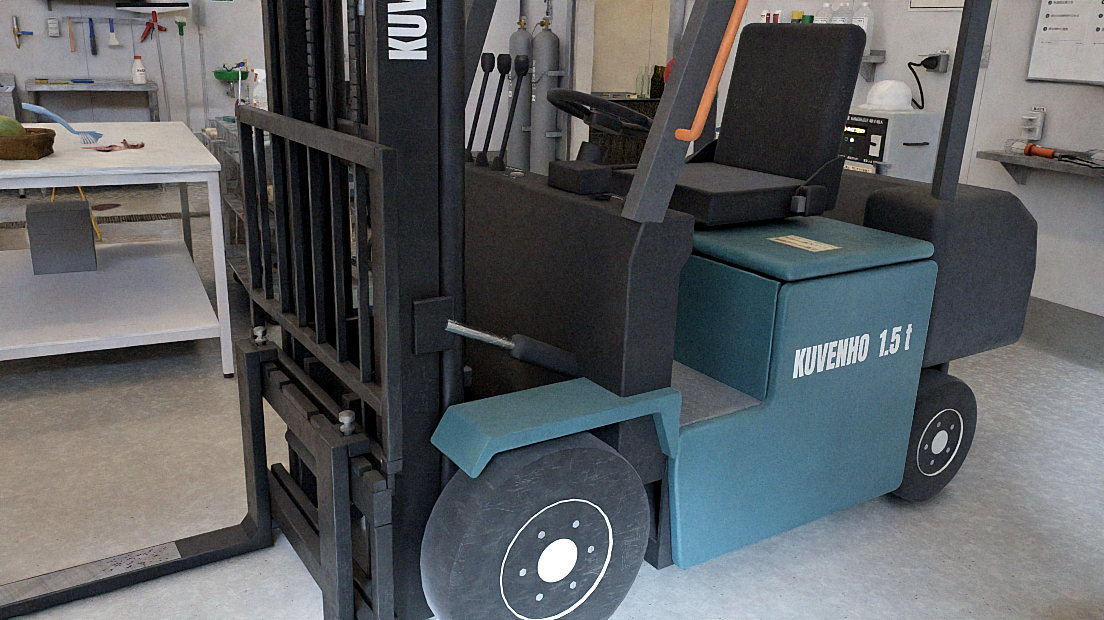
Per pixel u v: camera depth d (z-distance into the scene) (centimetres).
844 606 227.9
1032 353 421.6
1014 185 431.8
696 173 264.3
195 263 531.7
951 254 244.3
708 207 234.5
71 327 345.0
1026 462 310.4
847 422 237.2
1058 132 409.4
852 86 250.9
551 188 219.7
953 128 235.6
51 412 325.1
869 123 454.3
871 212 256.9
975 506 279.6
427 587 189.4
